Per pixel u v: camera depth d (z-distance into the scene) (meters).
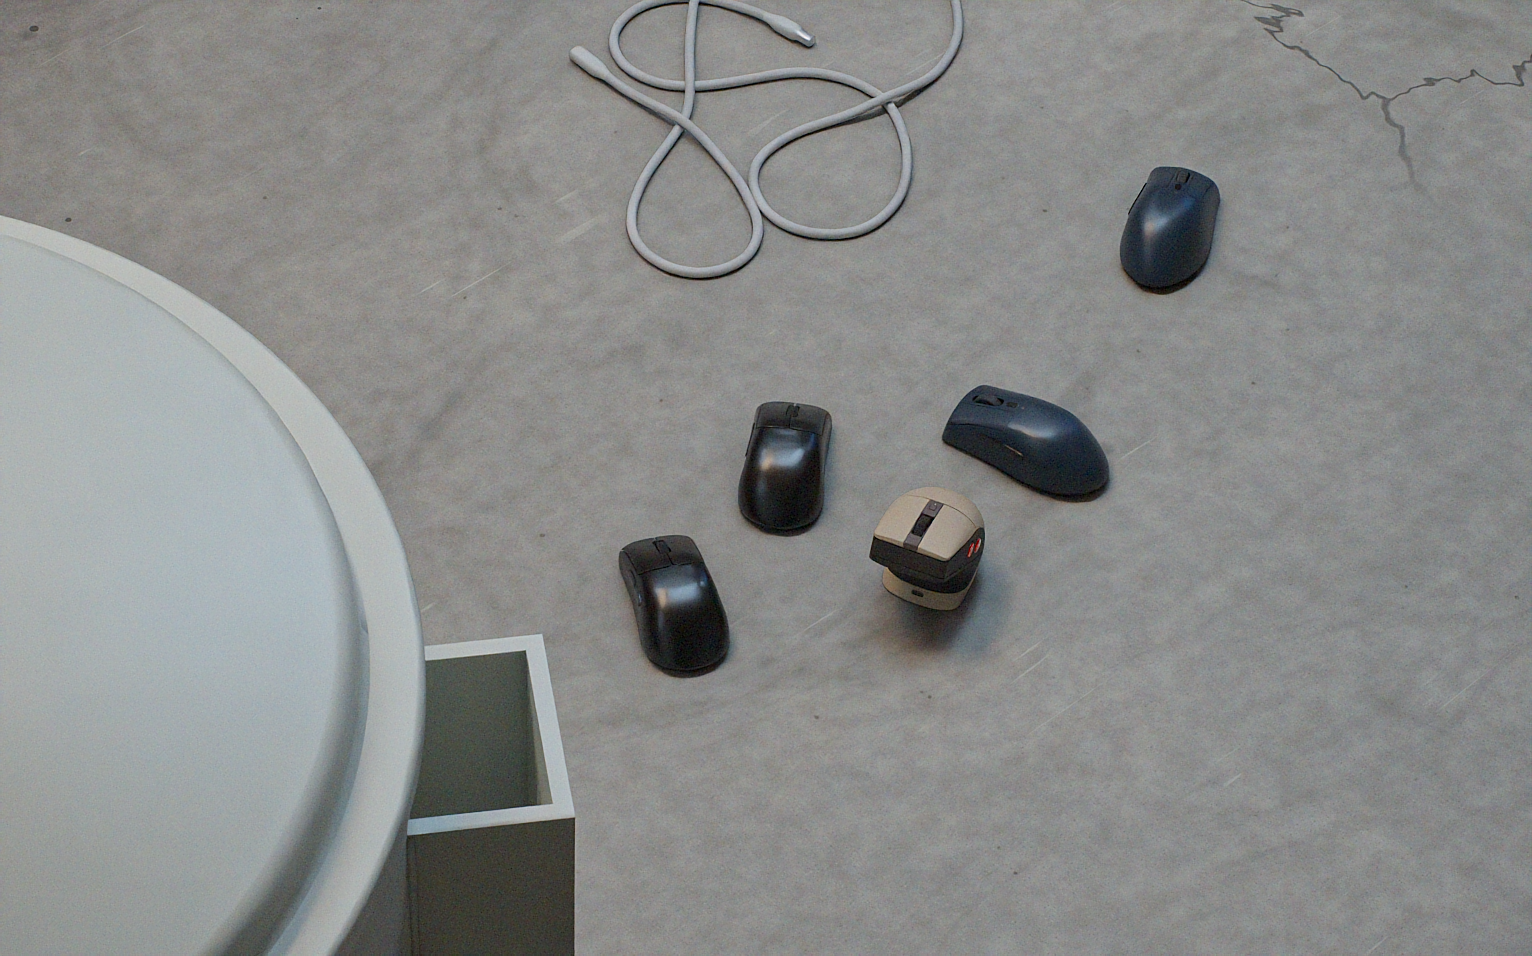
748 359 3.041
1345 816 2.758
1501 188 3.208
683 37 3.295
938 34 3.310
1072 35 3.316
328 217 3.132
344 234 3.119
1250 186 3.197
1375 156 3.228
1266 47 3.316
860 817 2.742
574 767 2.763
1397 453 2.999
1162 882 2.713
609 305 3.076
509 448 2.968
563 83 3.250
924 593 2.872
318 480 1.671
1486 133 3.254
